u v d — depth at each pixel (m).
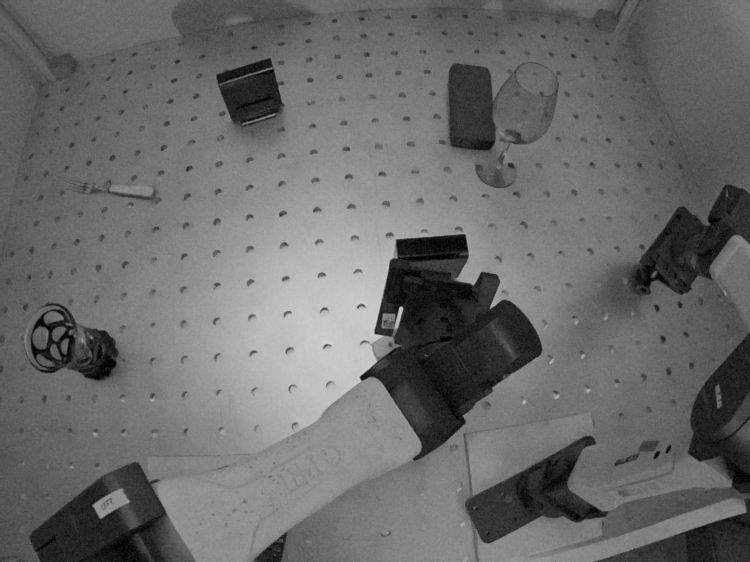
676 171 0.764
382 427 0.318
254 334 0.667
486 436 0.619
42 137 0.769
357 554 0.583
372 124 0.770
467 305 0.490
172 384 0.644
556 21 0.870
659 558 1.178
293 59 0.812
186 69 0.808
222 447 0.621
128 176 0.740
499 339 0.368
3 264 0.692
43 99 0.798
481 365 0.377
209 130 0.765
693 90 0.706
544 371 0.658
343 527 0.593
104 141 0.762
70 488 0.590
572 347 0.668
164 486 0.213
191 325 0.669
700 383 0.652
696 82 0.692
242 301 0.681
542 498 0.522
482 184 0.741
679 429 0.325
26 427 0.613
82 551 0.196
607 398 0.647
